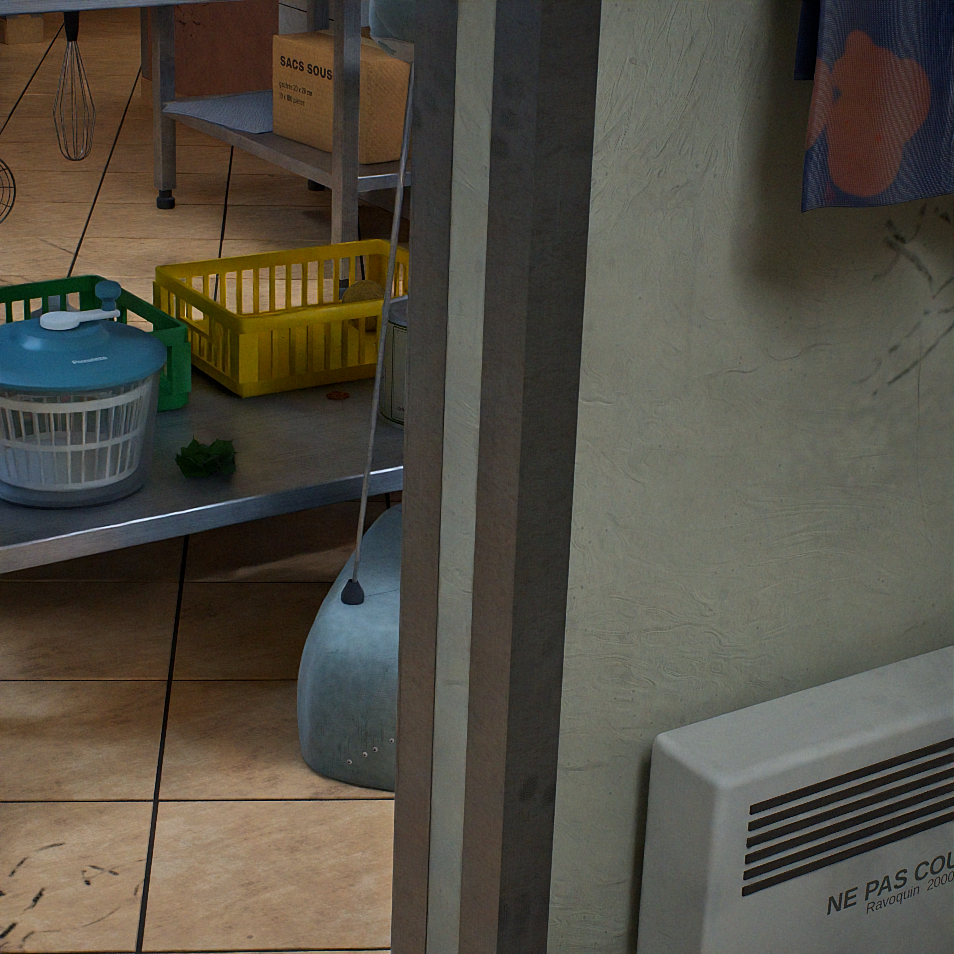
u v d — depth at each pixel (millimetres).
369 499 3330
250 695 2705
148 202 4985
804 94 1307
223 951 2185
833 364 1399
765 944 1404
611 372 1293
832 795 1390
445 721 1401
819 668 1490
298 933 2216
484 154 1247
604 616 1357
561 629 1334
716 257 1310
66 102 5984
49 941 2186
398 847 1485
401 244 4724
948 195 1407
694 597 1397
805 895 1411
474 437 1310
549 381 1263
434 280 1315
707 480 1369
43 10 2304
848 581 1477
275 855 2354
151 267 4483
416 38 1283
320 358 3185
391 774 2481
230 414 2979
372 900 2278
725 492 1382
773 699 1437
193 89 5723
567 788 1390
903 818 1440
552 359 1258
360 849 2372
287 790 2487
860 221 1370
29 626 2867
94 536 2591
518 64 1200
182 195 5058
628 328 1289
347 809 2452
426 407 1349
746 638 1438
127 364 2603
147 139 5594
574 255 1242
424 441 1359
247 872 2320
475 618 1345
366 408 3023
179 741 2587
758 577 1425
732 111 1279
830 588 1469
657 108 1246
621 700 1391
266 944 2195
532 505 1287
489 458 1298
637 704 1400
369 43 4442
